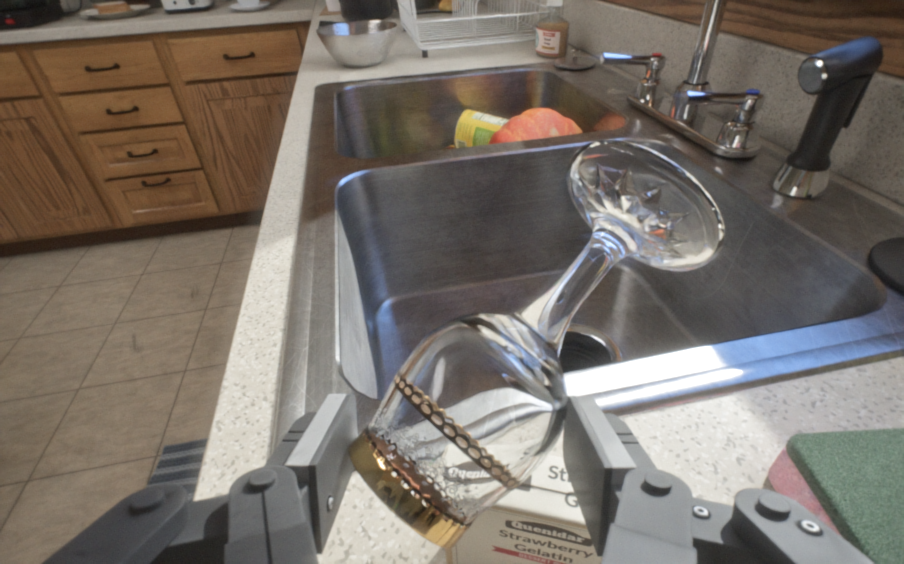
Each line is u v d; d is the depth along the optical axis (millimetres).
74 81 1771
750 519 81
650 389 286
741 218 490
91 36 1690
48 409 1469
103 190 2046
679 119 620
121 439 1369
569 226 672
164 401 1475
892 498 199
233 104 1934
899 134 444
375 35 931
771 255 459
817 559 72
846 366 297
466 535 184
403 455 111
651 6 786
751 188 489
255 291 387
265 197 2192
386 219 608
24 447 1361
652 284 660
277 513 82
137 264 2106
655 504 84
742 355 306
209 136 1984
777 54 558
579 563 174
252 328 351
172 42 1761
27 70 1732
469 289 686
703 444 259
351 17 1471
